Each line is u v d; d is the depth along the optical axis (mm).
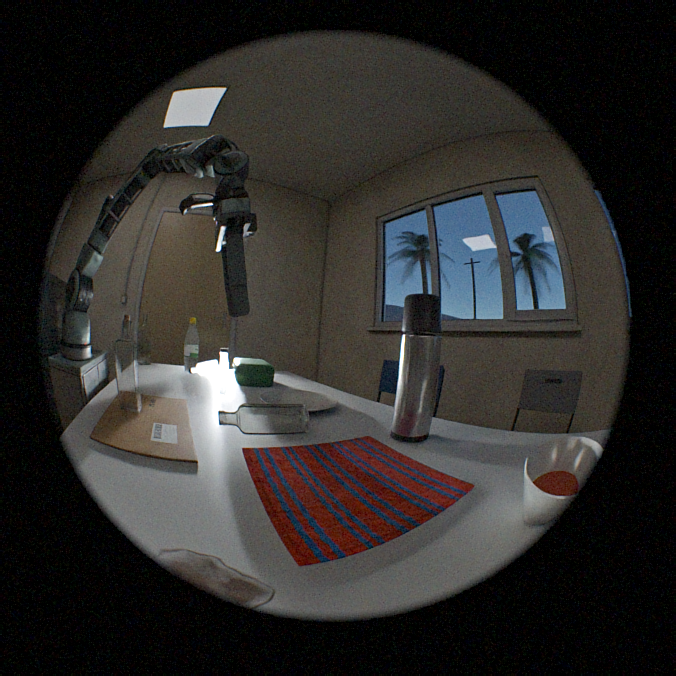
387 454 319
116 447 135
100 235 272
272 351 2445
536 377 689
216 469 220
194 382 652
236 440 326
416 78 571
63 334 174
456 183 1360
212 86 520
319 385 893
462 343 1367
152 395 411
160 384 522
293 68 569
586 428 350
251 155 1779
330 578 67
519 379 977
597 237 309
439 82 521
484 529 88
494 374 1139
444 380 1448
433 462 281
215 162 289
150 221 1570
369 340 2100
